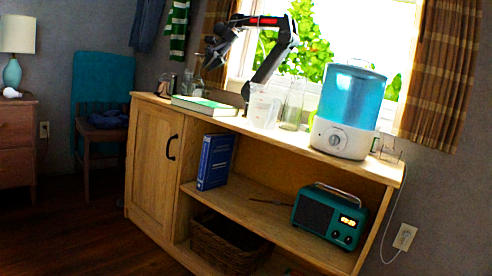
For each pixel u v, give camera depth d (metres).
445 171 0.817
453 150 0.726
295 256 1.202
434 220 0.846
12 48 0.975
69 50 1.470
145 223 1.275
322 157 0.698
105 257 1.051
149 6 1.538
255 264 1.048
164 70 1.679
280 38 0.933
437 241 0.837
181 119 1.030
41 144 1.488
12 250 0.858
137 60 1.870
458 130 0.714
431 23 0.727
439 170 0.831
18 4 1.088
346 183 1.038
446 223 0.817
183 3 1.456
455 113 0.718
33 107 1.081
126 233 1.268
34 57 1.290
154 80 1.751
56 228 1.119
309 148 0.740
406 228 0.909
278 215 0.993
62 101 1.540
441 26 0.700
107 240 1.169
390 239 0.953
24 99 1.055
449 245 0.807
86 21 1.494
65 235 1.096
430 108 0.762
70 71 1.524
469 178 0.761
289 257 1.222
